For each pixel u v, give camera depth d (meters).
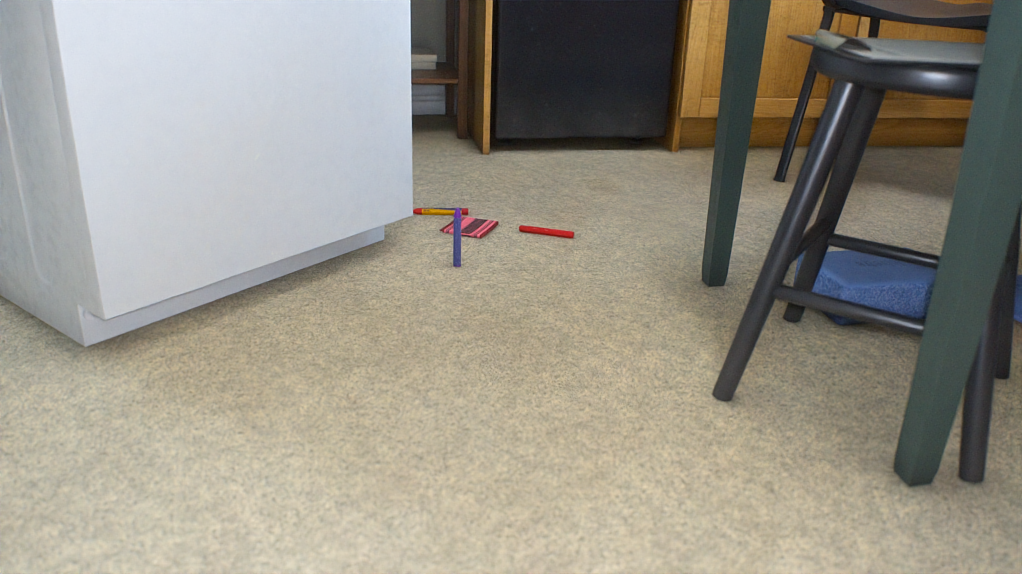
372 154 1.416
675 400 1.078
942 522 0.857
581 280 1.448
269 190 1.259
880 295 1.289
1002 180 0.769
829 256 1.383
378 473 0.913
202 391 1.061
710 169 2.190
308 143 1.296
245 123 1.192
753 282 1.464
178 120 1.104
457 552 0.799
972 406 0.908
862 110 1.089
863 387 1.123
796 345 1.237
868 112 1.087
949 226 0.825
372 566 0.777
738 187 1.368
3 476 0.880
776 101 2.328
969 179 0.792
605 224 1.737
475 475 0.915
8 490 0.858
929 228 1.785
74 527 0.809
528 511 0.860
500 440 0.981
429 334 1.235
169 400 1.038
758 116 2.336
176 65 1.080
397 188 1.489
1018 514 0.871
